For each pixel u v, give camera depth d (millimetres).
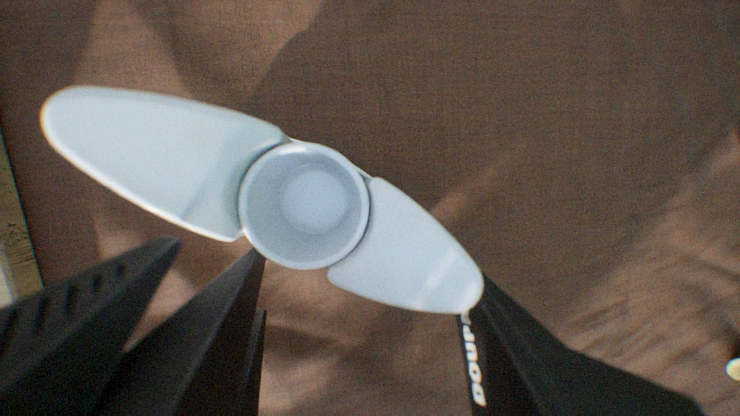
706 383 208
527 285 169
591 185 165
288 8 127
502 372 60
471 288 68
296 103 133
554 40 148
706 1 159
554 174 160
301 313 150
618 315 184
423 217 73
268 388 153
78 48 117
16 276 116
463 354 80
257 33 126
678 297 190
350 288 78
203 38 123
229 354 65
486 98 147
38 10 112
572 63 152
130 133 55
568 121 157
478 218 157
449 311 69
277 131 75
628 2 152
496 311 68
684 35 160
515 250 164
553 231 166
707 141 174
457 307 68
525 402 52
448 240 70
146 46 120
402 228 74
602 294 179
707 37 163
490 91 147
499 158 154
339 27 131
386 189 78
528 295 170
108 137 54
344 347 157
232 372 67
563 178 162
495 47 144
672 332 194
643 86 161
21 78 115
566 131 157
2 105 115
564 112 156
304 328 151
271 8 126
